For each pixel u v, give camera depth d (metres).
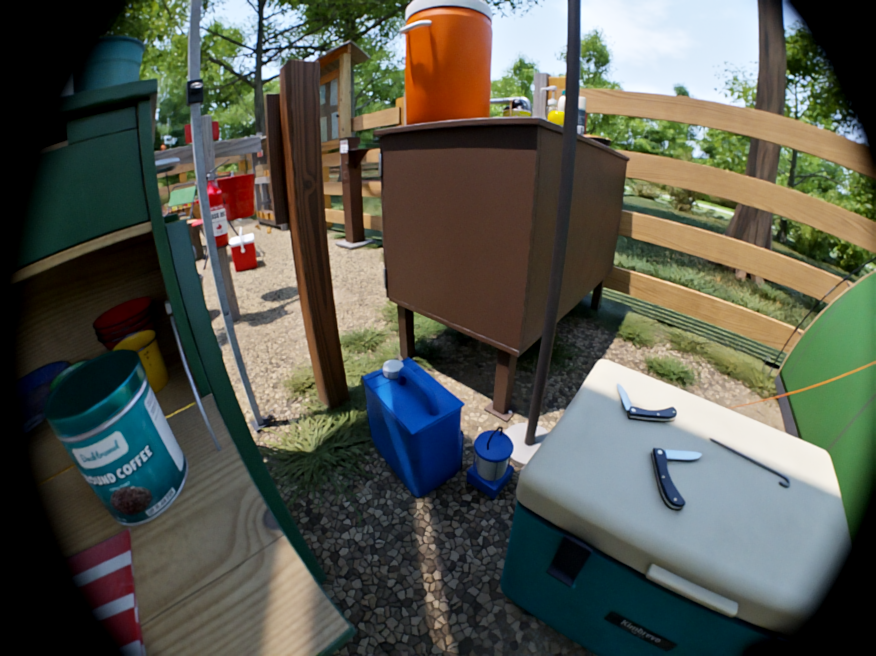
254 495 0.287
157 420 0.254
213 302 1.971
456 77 0.894
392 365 0.893
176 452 0.279
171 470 0.260
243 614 0.181
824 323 0.870
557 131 0.774
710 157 38.155
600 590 0.384
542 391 0.900
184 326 0.367
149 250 0.546
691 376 1.283
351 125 3.038
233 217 1.696
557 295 0.777
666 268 2.537
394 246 1.198
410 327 1.356
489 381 1.301
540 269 0.929
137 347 0.415
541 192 0.806
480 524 0.766
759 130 1.039
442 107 0.937
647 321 1.779
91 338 0.466
